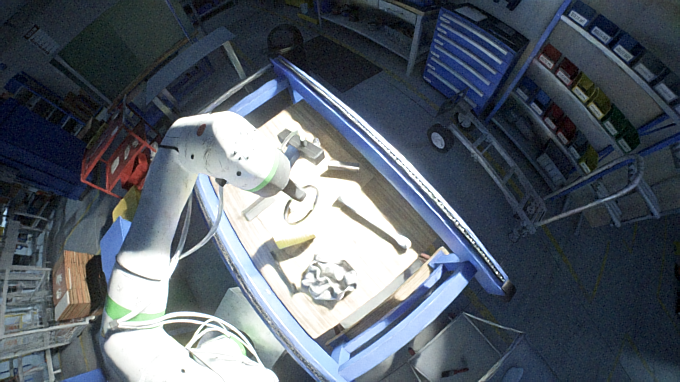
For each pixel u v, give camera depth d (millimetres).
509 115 1614
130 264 201
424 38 1911
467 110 1551
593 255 1153
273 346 629
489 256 591
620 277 959
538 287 1180
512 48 968
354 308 652
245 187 336
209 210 708
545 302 1107
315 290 668
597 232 1236
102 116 2655
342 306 657
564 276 1156
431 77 1867
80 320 888
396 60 2209
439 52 1555
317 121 943
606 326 805
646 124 496
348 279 662
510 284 531
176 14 1155
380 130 1830
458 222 635
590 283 1049
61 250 1443
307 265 718
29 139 821
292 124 945
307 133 918
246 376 309
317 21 2605
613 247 1118
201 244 356
